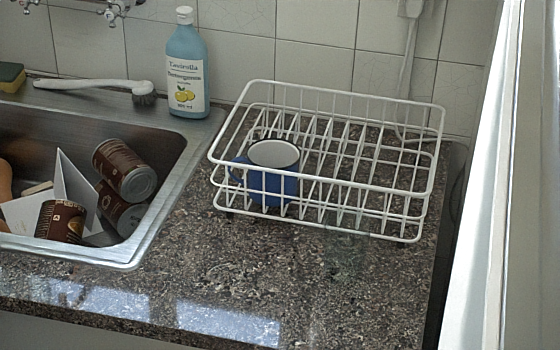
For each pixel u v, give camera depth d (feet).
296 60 5.364
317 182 4.950
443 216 5.760
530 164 1.382
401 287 4.262
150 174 5.213
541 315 1.116
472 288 1.469
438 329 5.473
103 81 5.561
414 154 5.214
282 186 4.408
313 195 4.848
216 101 5.675
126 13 5.466
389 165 5.111
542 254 1.251
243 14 5.274
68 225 4.724
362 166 5.094
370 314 4.104
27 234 5.266
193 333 3.980
